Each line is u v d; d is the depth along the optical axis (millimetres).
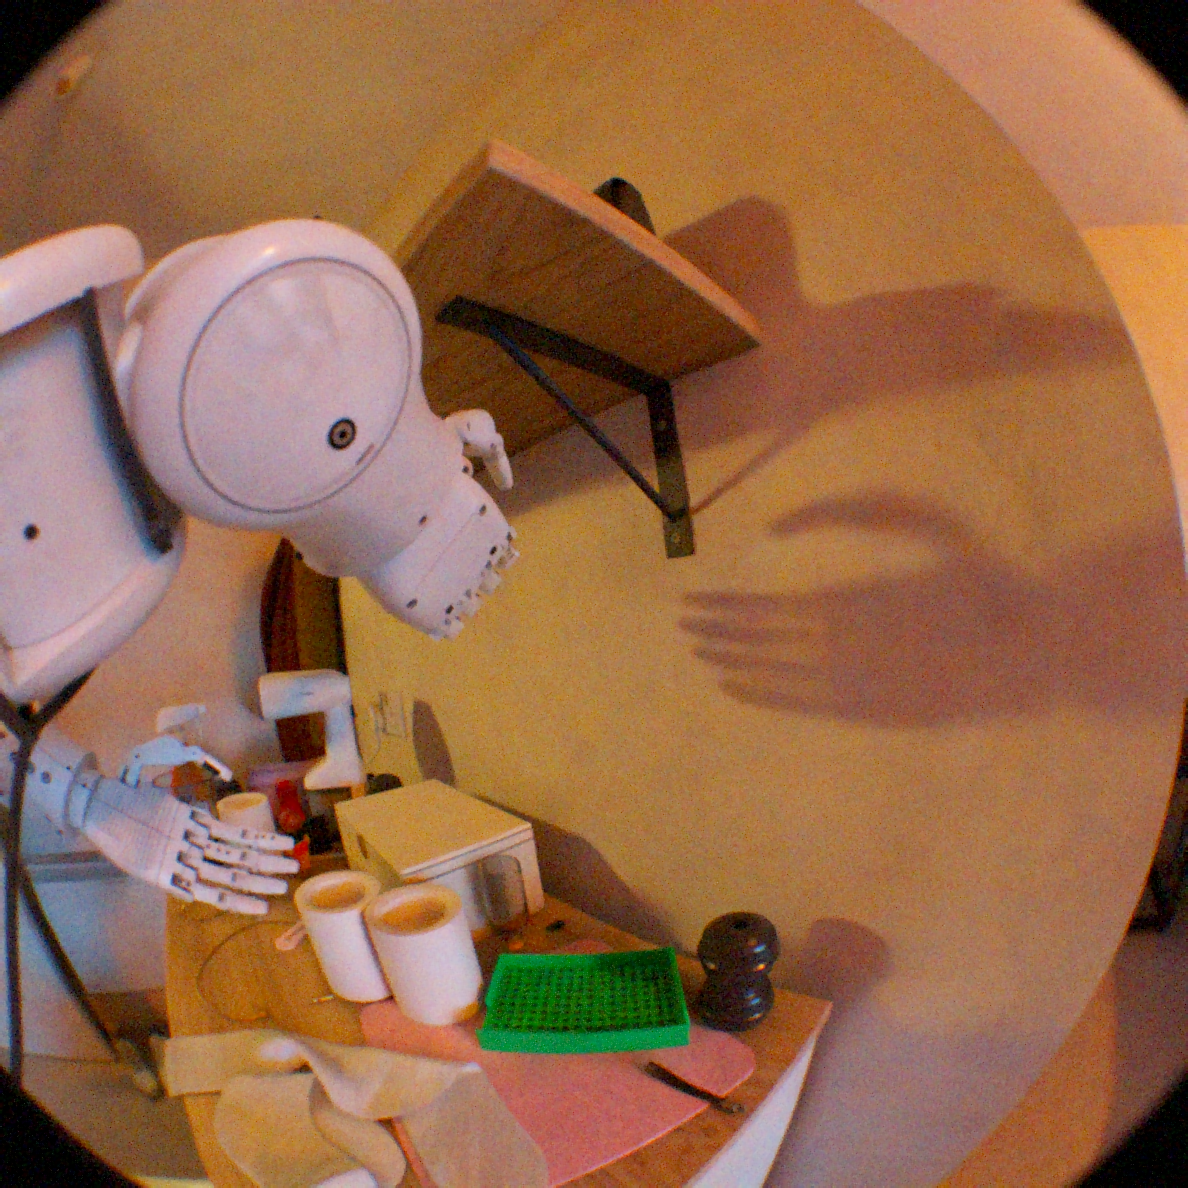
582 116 418
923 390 231
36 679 52
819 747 293
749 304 309
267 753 1089
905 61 149
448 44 494
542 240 188
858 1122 203
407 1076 187
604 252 202
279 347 74
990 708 211
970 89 410
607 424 418
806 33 196
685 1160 124
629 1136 148
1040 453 182
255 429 80
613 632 424
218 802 474
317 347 82
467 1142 138
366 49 443
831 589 287
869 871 259
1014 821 191
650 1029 231
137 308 73
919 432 237
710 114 297
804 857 296
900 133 187
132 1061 312
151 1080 299
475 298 229
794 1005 248
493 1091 188
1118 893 119
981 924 192
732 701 342
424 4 359
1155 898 455
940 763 232
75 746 187
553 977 310
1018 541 198
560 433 463
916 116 171
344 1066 185
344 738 640
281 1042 180
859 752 272
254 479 85
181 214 690
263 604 1091
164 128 374
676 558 373
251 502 87
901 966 228
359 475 112
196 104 367
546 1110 173
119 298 55
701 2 254
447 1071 195
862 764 270
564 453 459
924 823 236
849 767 277
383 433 111
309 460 96
